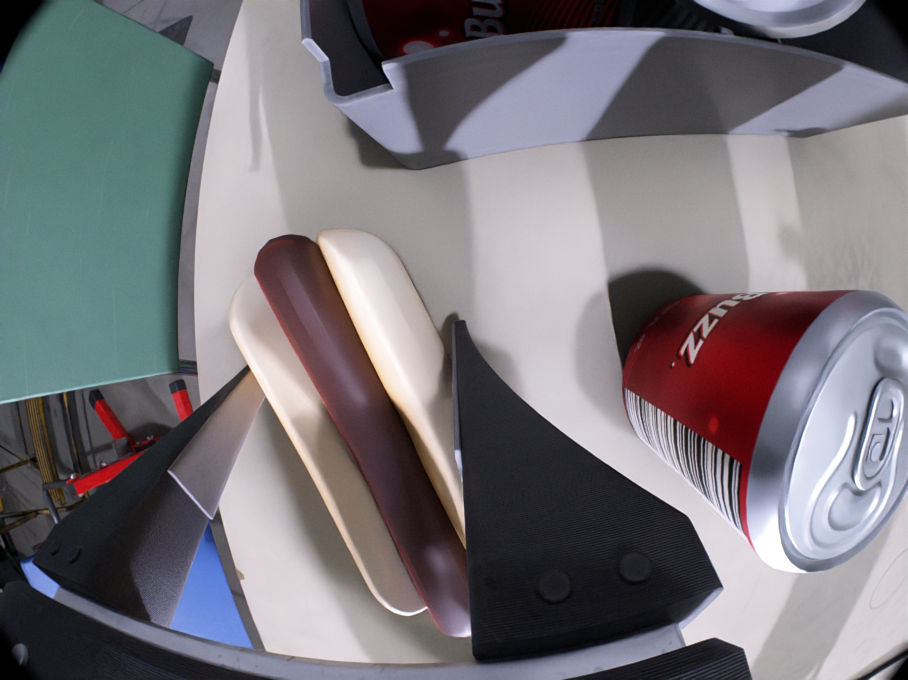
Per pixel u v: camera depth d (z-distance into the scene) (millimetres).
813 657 142
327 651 169
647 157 125
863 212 112
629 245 130
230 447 95
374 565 108
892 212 108
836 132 109
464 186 134
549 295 135
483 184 133
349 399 106
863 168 109
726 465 61
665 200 126
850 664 140
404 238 138
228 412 98
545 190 131
